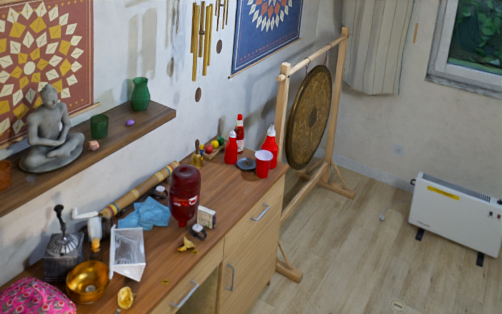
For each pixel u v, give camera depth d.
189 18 2.382
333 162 3.653
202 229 1.989
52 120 1.583
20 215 1.716
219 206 2.206
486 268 3.021
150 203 2.146
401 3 3.344
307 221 3.326
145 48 2.136
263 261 2.551
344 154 4.000
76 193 1.936
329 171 3.693
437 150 3.580
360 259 3.016
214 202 2.231
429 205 3.199
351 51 3.599
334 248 3.093
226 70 2.797
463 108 3.431
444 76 3.537
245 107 3.099
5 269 1.703
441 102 3.506
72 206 1.931
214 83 2.708
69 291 1.613
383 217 3.373
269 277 2.679
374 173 3.875
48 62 1.680
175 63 2.352
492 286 2.882
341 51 3.450
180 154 2.543
